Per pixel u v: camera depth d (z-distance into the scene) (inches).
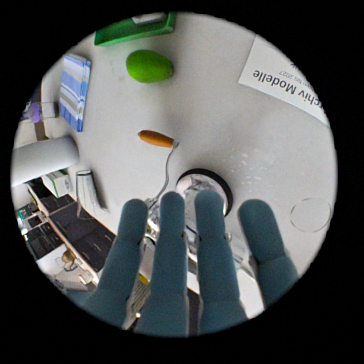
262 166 8.91
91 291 80.01
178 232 2.65
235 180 10.18
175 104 10.46
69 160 19.96
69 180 26.58
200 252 2.21
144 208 2.75
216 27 7.17
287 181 8.39
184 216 2.84
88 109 16.05
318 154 6.97
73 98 16.25
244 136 8.86
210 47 7.88
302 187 8.01
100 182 20.35
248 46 6.85
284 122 7.44
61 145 18.70
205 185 10.61
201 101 9.44
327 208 7.42
